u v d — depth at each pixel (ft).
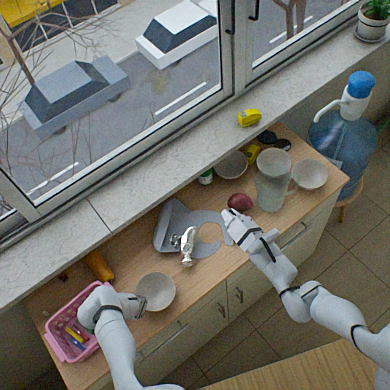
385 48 6.167
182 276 4.330
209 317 5.200
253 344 6.359
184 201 4.820
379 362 2.109
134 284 4.335
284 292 3.012
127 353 2.616
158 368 5.343
